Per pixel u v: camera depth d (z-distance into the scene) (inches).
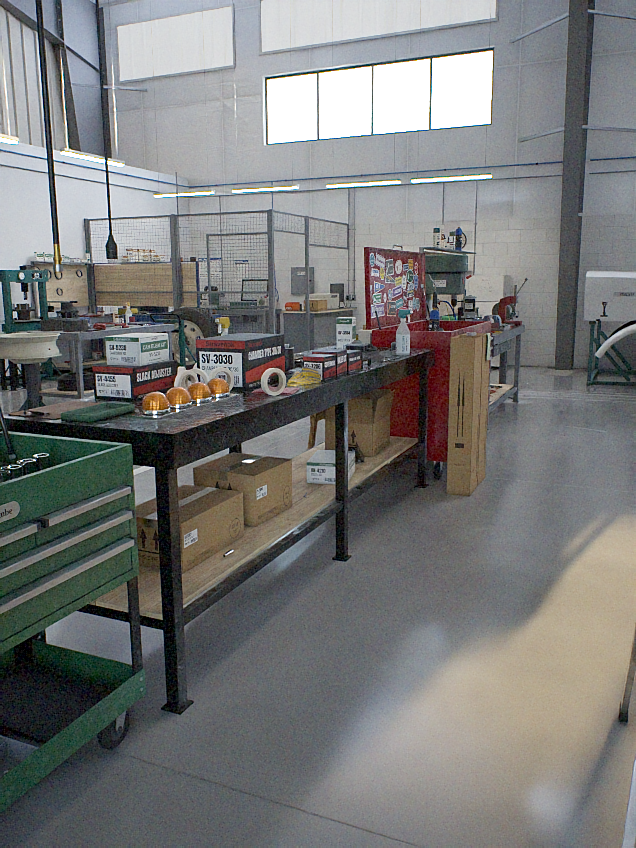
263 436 269.73
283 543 123.95
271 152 532.18
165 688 103.11
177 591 95.03
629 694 92.97
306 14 503.29
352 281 524.65
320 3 498.04
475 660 110.19
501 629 119.90
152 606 98.50
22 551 70.66
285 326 476.56
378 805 79.89
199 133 553.00
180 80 551.54
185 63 546.58
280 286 548.37
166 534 93.01
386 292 220.93
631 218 445.07
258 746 90.14
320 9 498.77
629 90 433.43
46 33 523.03
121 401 113.15
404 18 477.56
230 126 541.66
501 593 133.64
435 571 143.91
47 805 80.19
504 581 138.95
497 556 151.51
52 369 427.97
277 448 250.29
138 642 88.76
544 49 447.88
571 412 314.54
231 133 542.33
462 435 191.24
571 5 400.80
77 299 461.72
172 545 93.25
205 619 124.07
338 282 529.10
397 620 123.29
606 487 201.15
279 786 82.99
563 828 76.39
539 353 481.08
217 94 541.31
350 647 114.31
